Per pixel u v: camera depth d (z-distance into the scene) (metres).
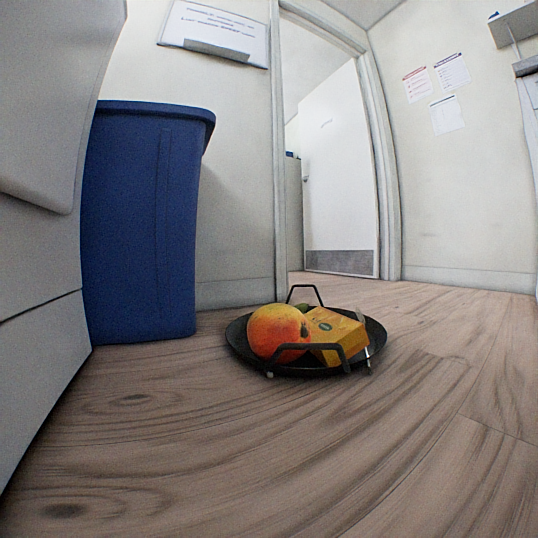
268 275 0.893
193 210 0.494
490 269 0.843
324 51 1.574
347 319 0.387
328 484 0.136
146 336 0.457
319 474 0.149
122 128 0.375
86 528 0.061
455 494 0.089
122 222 0.410
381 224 1.426
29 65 0.080
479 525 0.054
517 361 0.242
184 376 0.330
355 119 1.444
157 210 0.442
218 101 0.737
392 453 0.158
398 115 1.240
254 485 0.139
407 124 1.195
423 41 0.865
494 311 0.526
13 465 0.068
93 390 0.245
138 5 0.481
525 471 0.073
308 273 2.020
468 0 0.469
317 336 0.378
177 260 0.481
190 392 0.286
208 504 0.114
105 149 0.366
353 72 1.350
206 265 0.770
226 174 0.783
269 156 0.865
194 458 0.165
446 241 1.084
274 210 0.882
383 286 1.179
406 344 0.419
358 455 0.165
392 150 1.301
